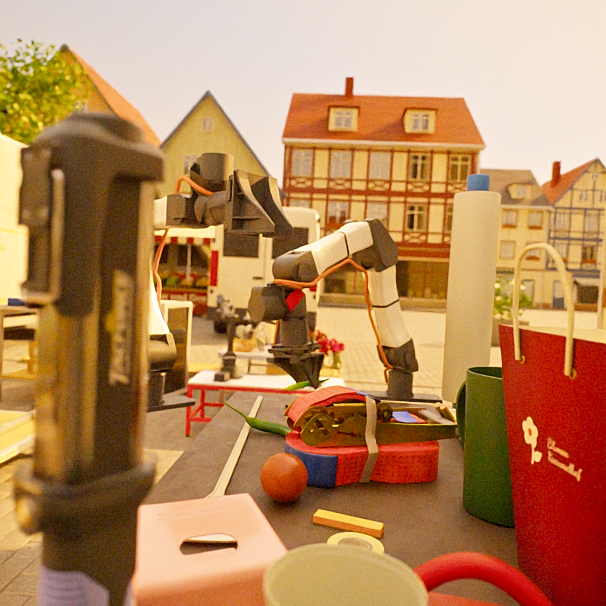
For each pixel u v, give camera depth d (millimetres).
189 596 367
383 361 1308
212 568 382
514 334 507
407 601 294
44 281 224
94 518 237
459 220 1118
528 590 362
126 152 238
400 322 1270
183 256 16976
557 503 458
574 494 432
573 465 431
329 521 602
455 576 374
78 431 234
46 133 229
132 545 260
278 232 842
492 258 1105
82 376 233
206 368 5333
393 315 1253
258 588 389
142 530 420
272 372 5560
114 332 244
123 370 250
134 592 356
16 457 2996
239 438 898
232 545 548
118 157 235
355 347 9339
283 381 3715
